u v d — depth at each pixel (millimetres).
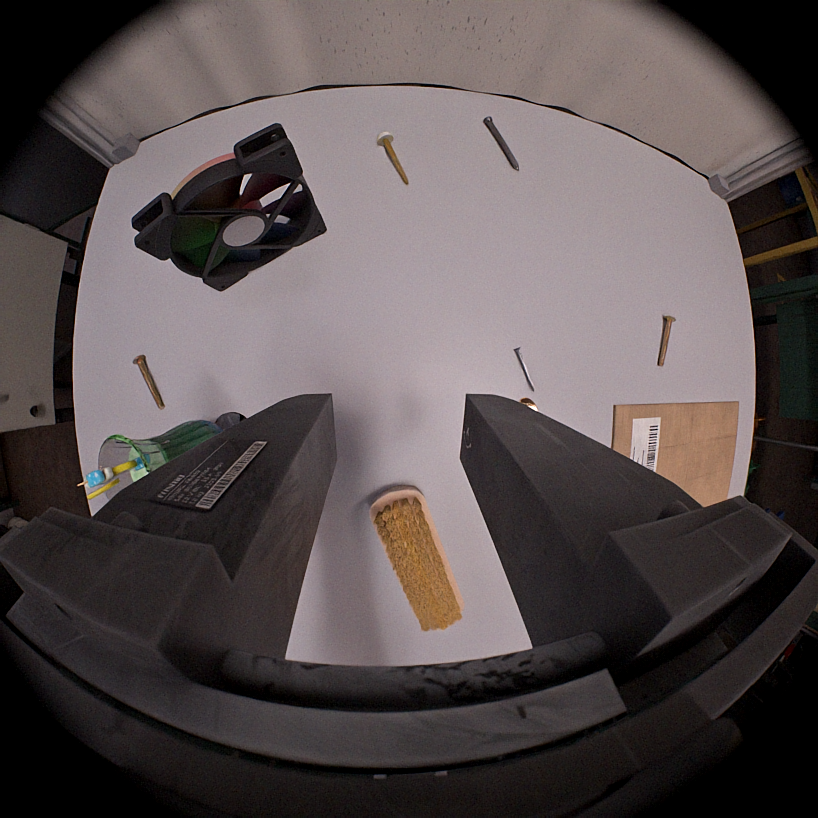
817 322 359
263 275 240
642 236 258
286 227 213
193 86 167
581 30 114
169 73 132
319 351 249
